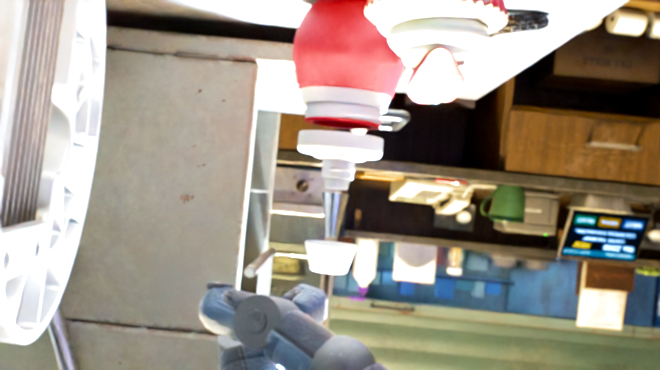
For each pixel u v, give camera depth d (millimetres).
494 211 1824
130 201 553
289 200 1828
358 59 426
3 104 242
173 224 553
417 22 319
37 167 317
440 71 332
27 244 301
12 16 242
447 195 2014
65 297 554
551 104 2303
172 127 553
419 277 2229
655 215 2290
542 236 2292
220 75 553
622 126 1762
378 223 2296
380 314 2451
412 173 1761
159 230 553
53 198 340
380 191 2296
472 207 2260
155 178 553
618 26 1853
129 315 553
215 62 553
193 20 561
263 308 220
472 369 2449
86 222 553
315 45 432
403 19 323
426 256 2219
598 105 2302
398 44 331
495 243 2216
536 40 517
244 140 553
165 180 553
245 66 552
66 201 389
